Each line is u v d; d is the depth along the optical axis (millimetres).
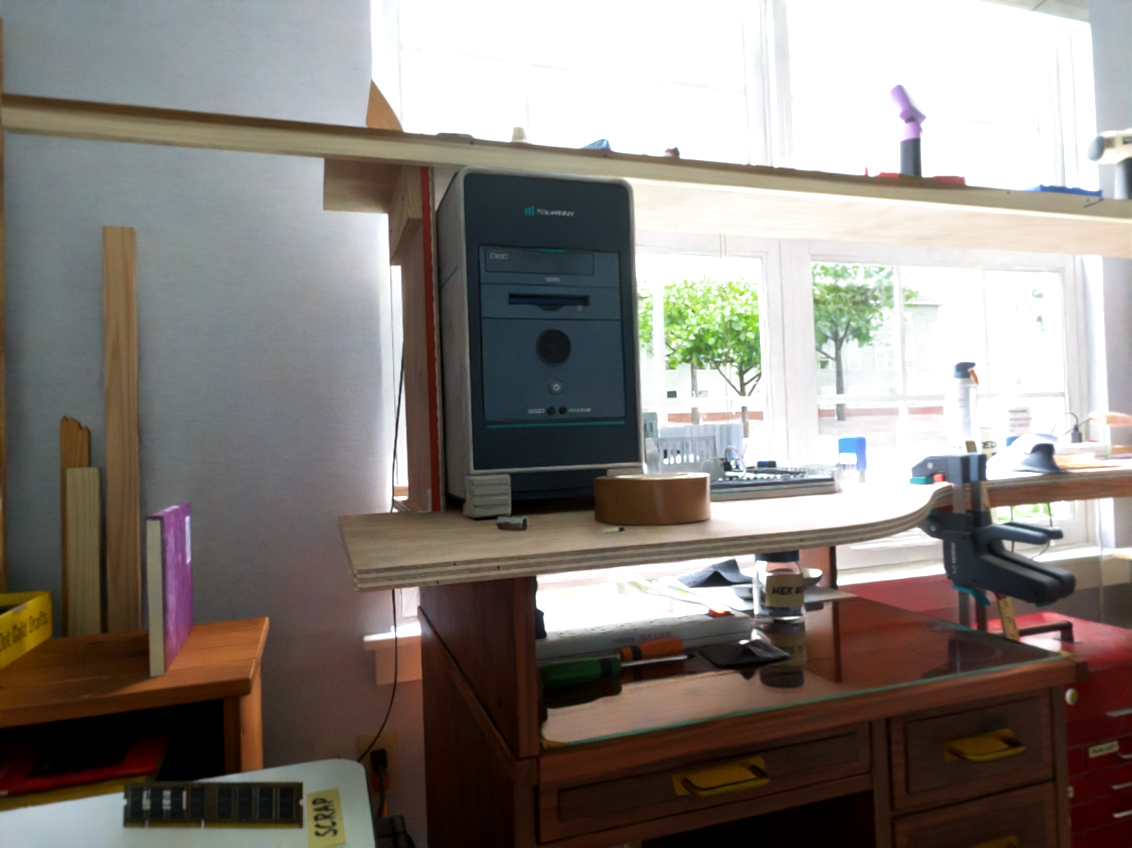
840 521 732
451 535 735
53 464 1195
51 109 839
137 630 1123
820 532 688
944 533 1106
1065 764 876
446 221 949
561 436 904
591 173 1046
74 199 1215
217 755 1026
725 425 1251
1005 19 1918
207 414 1269
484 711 762
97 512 1176
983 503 1182
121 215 1236
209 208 1279
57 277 1204
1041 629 1395
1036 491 1764
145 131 869
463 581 581
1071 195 1341
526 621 648
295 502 1309
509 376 887
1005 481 1240
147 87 1253
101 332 1222
